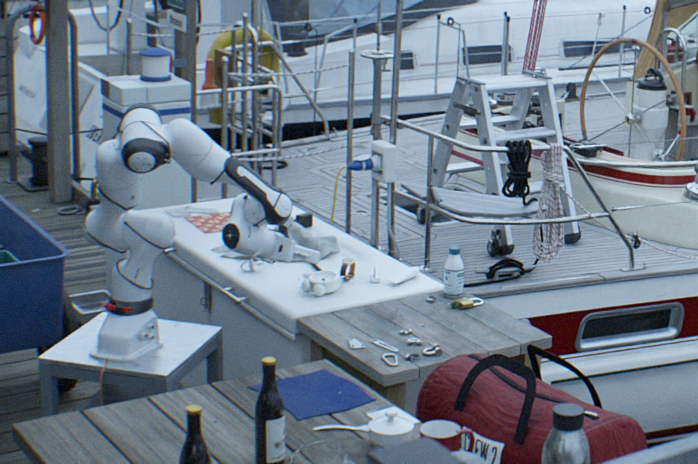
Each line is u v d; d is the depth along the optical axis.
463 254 6.605
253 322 4.241
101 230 3.831
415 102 10.815
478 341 3.930
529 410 3.205
